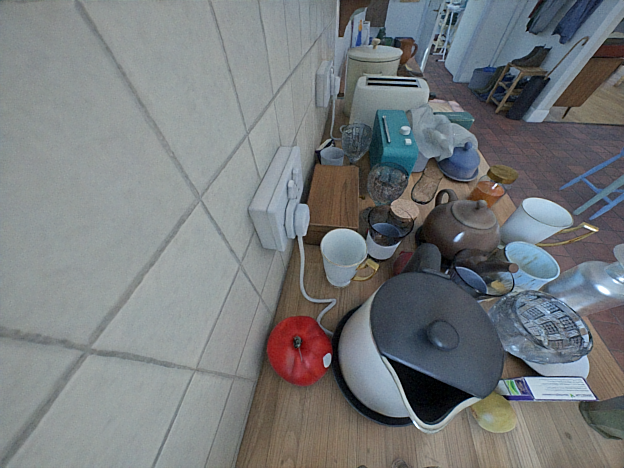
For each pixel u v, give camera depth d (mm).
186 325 157
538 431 304
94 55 84
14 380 72
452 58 4269
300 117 445
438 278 226
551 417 313
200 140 150
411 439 301
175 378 151
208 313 184
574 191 1961
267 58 248
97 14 83
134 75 100
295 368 307
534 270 414
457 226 407
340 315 413
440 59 5054
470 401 166
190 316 160
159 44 111
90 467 100
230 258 212
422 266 256
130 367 115
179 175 134
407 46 1499
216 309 196
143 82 105
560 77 2493
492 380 168
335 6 827
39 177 72
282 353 316
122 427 114
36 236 73
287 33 307
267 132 272
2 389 69
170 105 122
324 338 335
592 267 335
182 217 141
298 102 415
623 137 2567
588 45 2257
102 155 90
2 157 64
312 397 333
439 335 169
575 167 2198
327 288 449
